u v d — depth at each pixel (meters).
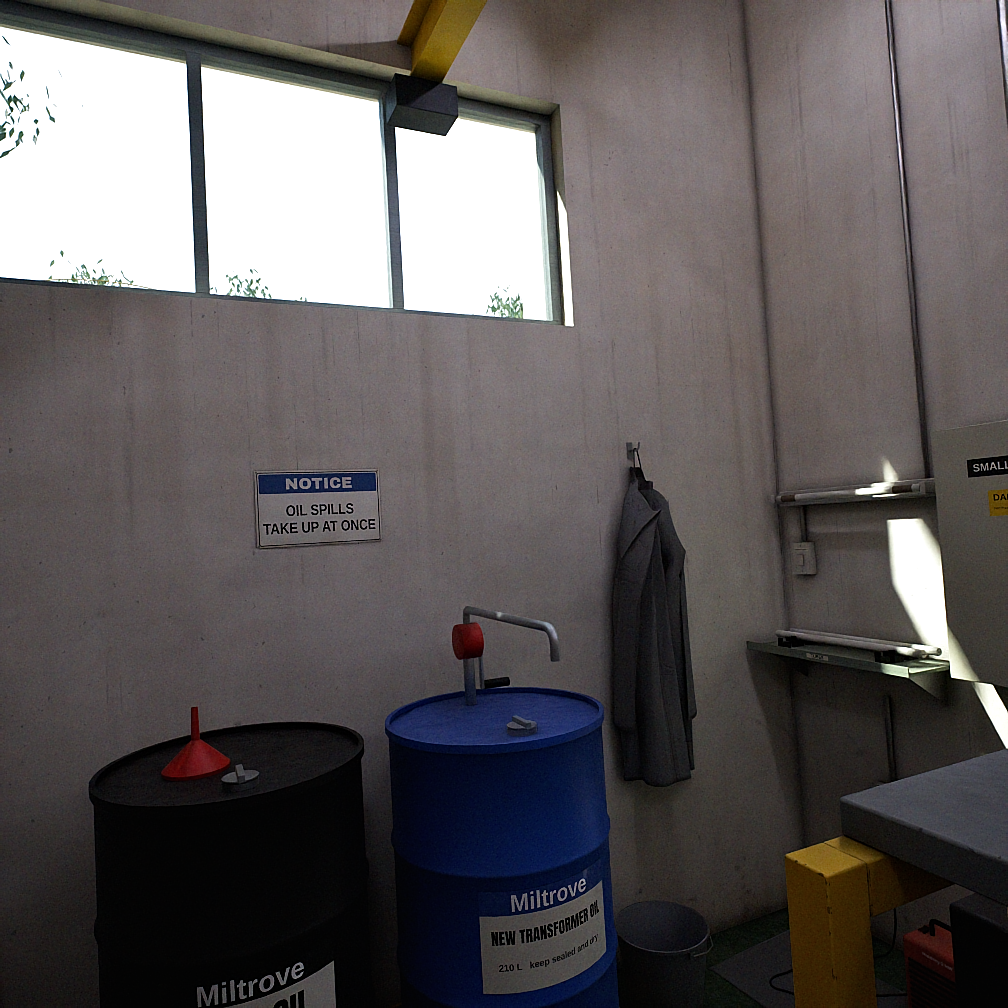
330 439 2.113
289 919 1.378
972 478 1.985
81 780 1.800
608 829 1.772
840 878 0.500
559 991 1.592
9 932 1.720
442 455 2.256
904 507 2.343
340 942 1.467
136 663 1.867
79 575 1.827
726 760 2.642
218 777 1.507
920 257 2.264
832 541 2.607
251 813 1.353
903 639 2.362
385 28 2.267
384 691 2.132
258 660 1.992
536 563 2.369
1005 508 1.908
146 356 1.923
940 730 2.257
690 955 2.048
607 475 2.506
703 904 2.559
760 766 2.707
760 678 2.734
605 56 2.617
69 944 1.768
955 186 2.155
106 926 1.380
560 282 2.560
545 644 2.364
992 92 2.050
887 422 2.389
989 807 0.521
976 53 2.086
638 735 2.432
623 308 2.579
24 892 1.737
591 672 2.429
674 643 2.465
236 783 1.417
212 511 1.967
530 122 2.555
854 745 2.551
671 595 2.452
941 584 2.237
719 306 2.767
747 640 2.720
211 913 1.321
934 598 2.260
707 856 2.580
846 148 2.497
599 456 2.497
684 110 2.756
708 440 2.703
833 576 2.609
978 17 2.078
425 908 1.638
